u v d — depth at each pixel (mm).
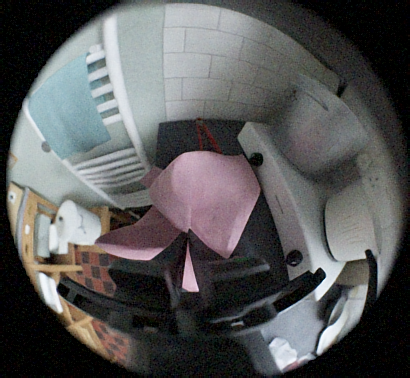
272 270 183
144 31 90
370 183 133
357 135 80
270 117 419
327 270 117
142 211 1042
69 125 134
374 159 110
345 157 124
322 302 122
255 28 110
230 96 319
